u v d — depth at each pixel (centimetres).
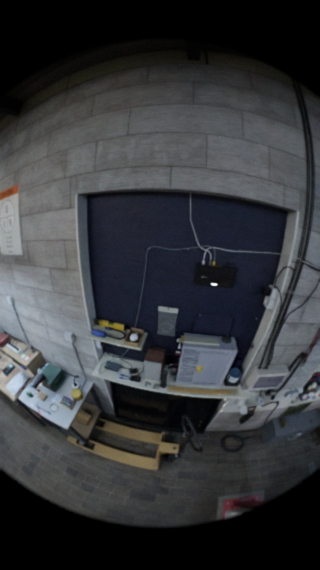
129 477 98.9
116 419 175.7
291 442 110.4
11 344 140.6
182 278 99.9
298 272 73.5
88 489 72.4
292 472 65.1
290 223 70.5
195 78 42.4
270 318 88.1
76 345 130.3
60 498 47.3
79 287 104.8
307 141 43.5
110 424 161.0
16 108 49.8
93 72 42.8
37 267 106.6
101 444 131.5
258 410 126.4
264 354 96.9
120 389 155.7
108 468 106.3
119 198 88.1
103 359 130.9
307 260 70.7
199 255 92.8
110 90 51.3
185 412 148.4
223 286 93.4
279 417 133.7
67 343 132.5
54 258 100.3
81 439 115.7
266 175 60.4
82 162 73.2
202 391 104.8
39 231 94.8
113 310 118.6
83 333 121.5
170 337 118.4
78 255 95.3
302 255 69.7
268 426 135.1
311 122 36.5
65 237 92.8
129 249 99.0
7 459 61.6
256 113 46.3
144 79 46.4
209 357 98.3
